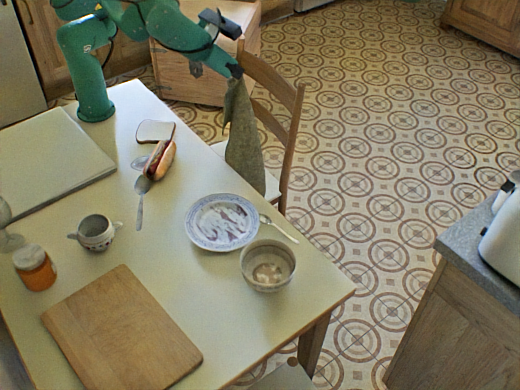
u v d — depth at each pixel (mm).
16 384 1022
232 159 1423
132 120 1574
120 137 1514
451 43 3470
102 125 1554
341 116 2836
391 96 2988
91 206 1312
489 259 1044
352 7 3828
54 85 2836
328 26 3597
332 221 2276
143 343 1022
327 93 2994
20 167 1386
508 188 1007
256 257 1172
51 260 1116
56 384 973
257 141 1385
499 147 2675
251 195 1353
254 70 1687
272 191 1766
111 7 1059
